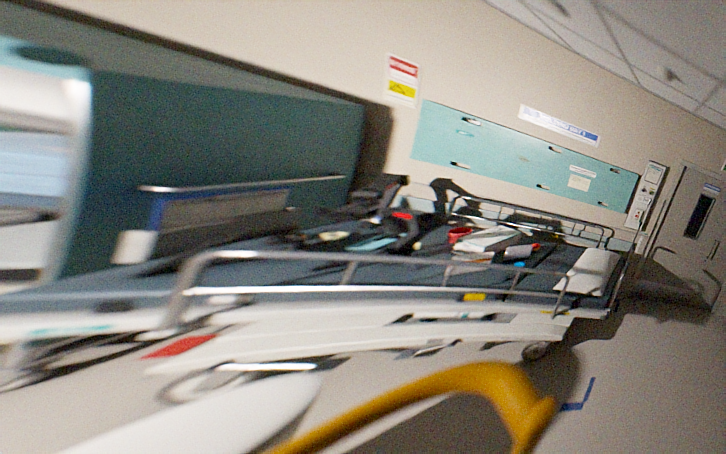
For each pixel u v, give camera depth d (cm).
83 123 123.6
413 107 176.3
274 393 104.8
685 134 220.1
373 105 173.9
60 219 130.8
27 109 127.5
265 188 156.3
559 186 205.9
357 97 172.0
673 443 169.0
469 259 152.9
